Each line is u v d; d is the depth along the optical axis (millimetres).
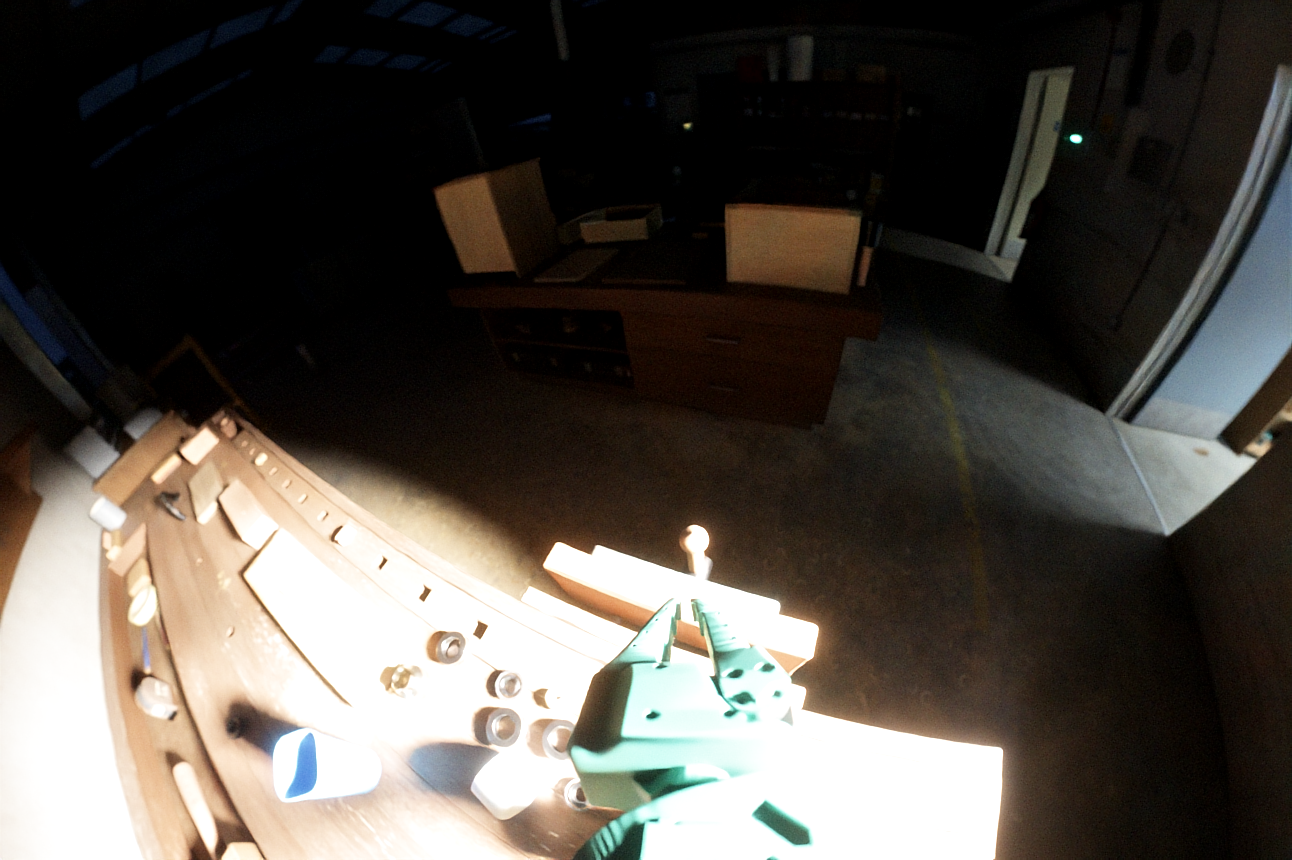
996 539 1169
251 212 5115
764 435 1739
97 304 3033
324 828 218
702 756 78
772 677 93
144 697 267
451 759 287
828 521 1371
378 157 6105
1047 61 1581
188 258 4510
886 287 2744
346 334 3713
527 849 228
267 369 3576
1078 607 895
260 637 379
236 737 267
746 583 1248
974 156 3792
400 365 2806
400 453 1984
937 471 1445
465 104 5174
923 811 208
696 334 1521
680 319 1498
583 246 1948
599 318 2054
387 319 3741
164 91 2197
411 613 410
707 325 1468
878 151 3496
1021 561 1081
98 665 296
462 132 5487
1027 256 2410
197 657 344
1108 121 1078
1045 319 2166
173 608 405
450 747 296
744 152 4115
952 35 2879
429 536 1541
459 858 218
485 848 227
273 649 367
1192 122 579
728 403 1726
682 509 1507
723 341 1449
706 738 77
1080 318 1739
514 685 344
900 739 259
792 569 1258
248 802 217
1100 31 927
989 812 188
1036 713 724
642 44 7128
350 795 249
